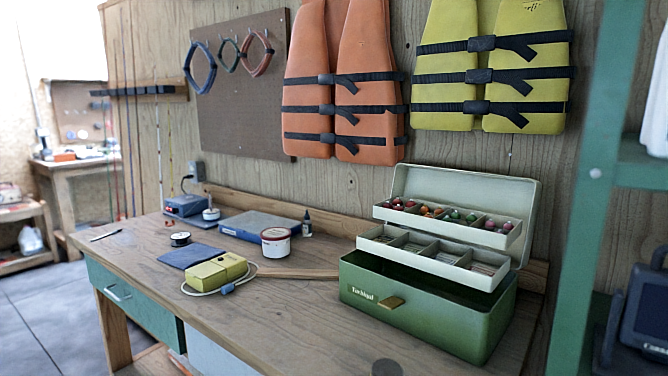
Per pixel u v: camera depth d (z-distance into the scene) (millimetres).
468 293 861
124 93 1884
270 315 824
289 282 973
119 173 3898
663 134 423
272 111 1369
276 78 1321
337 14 1093
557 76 733
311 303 871
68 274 2921
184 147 1870
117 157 3290
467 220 836
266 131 1413
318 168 1313
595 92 403
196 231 1368
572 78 777
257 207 1547
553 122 758
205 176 1799
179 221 1486
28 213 2920
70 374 1839
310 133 1149
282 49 1281
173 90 1671
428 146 1031
